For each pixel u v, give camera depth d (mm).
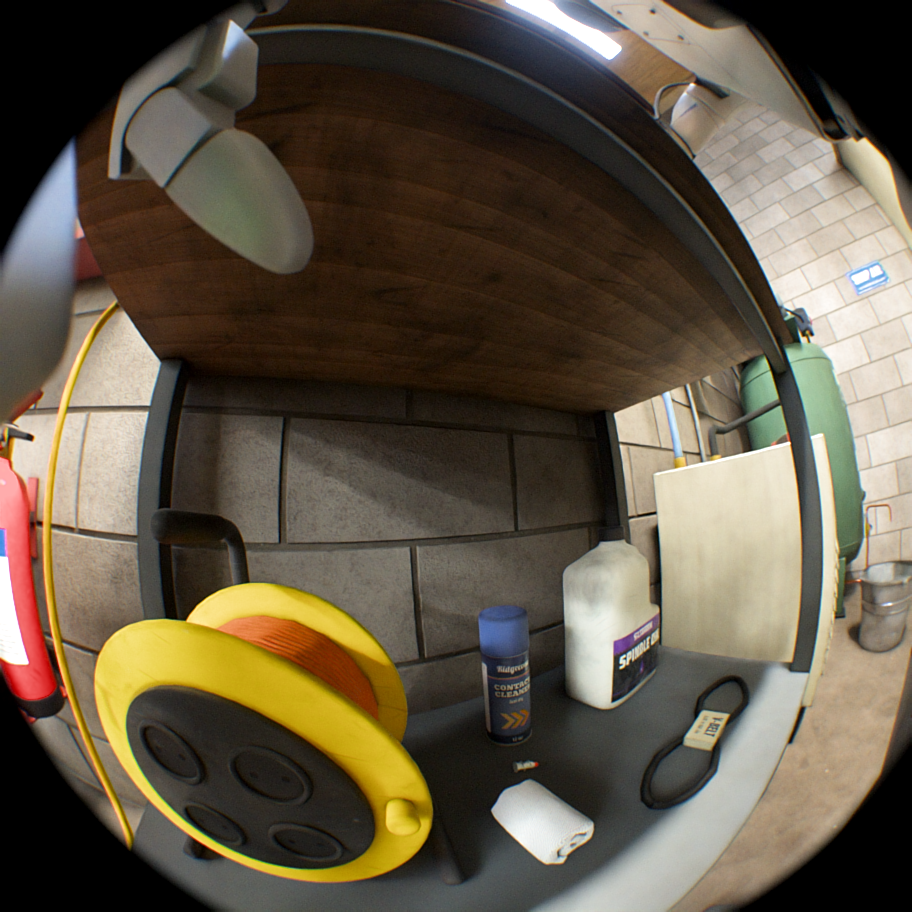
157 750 54
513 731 308
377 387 498
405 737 325
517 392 563
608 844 111
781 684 232
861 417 840
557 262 249
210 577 318
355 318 313
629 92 1389
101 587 206
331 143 113
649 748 238
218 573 325
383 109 97
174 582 285
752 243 1326
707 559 582
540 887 75
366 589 426
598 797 181
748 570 485
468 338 379
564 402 624
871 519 755
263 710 96
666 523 697
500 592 529
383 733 113
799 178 692
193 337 265
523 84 63
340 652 213
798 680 214
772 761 114
